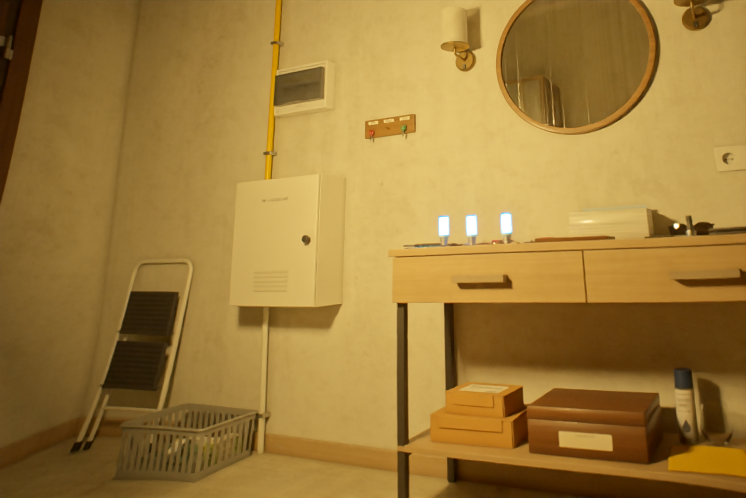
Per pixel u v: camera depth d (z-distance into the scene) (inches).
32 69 112.38
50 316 109.63
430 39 98.34
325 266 91.16
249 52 115.99
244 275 94.45
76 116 118.76
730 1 78.90
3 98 107.04
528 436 65.21
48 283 109.89
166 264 112.41
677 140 77.65
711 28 79.15
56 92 115.77
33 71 112.49
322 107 101.62
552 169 83.98
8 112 107.38
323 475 82.07
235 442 90.80
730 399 68.16
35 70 112.83
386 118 97.63
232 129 113.05
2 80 107.95
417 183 92.92
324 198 93.18
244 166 109.48
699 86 78.06
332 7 109.42
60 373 110.33
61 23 118.55
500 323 82.05
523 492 73.91
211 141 114.74
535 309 80.44
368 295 91.98
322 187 93.10
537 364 78.62
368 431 86.64
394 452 83.75
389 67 100.62
